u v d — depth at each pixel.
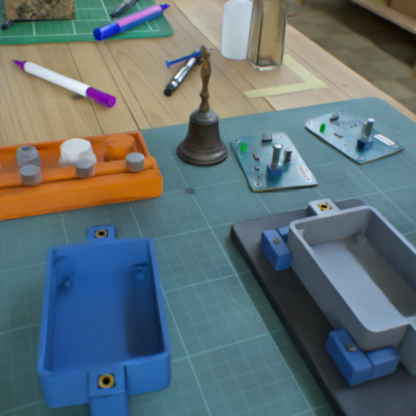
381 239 0.336
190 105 0.531
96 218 0.375
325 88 0.579
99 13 0.734
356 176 0.435
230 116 0.516
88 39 0.653
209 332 0.298
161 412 0.258
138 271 0.323
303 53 0.660
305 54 0.657
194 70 0.602
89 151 0.415
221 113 0.520
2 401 0.259
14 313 0.303
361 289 0.314
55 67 0.587
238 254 0.351
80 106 0.516
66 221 0.371
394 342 0.272
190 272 0.335
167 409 0.259
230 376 0.276
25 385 0.266
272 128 0.495
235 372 0.278
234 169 0.435
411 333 0.264
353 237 0.352
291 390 0.271
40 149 0.438
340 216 0.336
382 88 2.747
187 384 0.271
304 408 0.263
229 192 0.408
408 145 0.481
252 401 0.265
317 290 0.302
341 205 0.385
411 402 0.259
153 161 0.405
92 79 0.568
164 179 0.419
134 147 0.426
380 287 0.316
